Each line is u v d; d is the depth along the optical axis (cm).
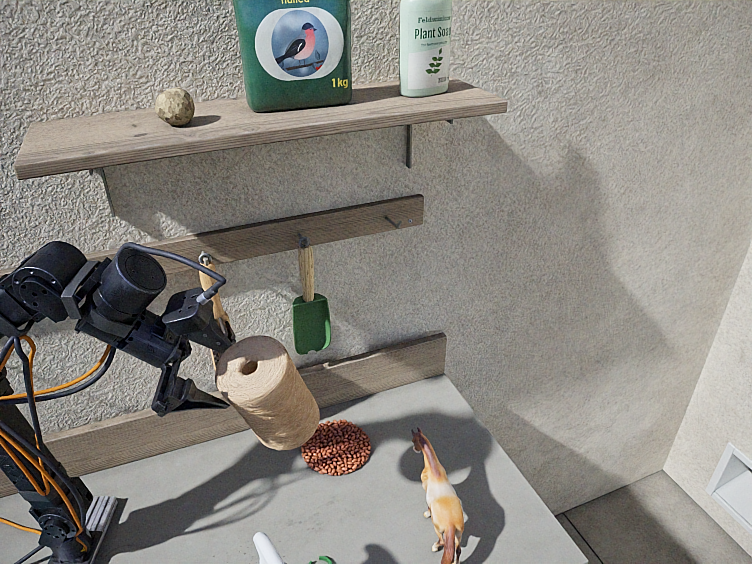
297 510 103.2
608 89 116.6
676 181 138.6
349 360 122.0
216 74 86.6
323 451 113.3
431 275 123.3
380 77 96.9
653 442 203.5
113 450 109.3
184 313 63.9
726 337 179.4
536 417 165.8
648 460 209.3
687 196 143.0
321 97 82.1
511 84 107.3
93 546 93.8
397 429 119.9
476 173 114.5
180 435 113.8
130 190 90.3
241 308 109.2
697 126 132.0
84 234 90.9
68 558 90.1
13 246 87.5
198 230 98.1
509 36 102.1
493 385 150.5
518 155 116.2
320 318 112.9
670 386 187.8
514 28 101.7
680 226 147.9
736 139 139.6
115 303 61.8
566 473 189.6
